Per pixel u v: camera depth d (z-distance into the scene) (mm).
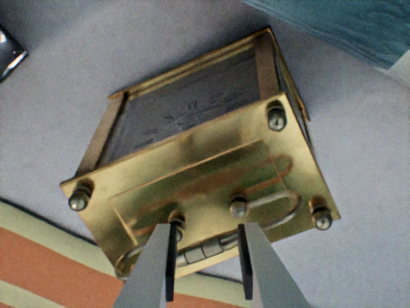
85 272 362
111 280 365
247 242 180
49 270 362
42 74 312
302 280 365
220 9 295
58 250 356
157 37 302
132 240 240
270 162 223
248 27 299
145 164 225
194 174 226
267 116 209
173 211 233
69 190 231
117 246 242
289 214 207
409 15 243
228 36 301
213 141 220
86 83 314
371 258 357
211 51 300
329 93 313
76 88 315
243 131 218
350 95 313
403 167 330
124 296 145
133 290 148
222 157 222
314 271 362
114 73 311
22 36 304
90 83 314
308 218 234
